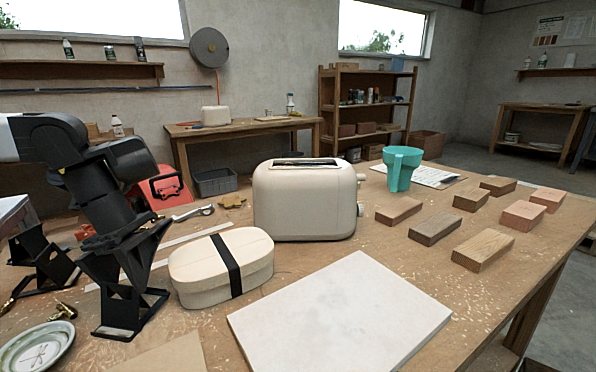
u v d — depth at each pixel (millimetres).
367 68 3609
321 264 537
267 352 342
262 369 321
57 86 1991
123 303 392
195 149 2696
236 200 809
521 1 4196
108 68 2106
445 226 616
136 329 391
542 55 4038
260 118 2595
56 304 446
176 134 1993
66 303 448
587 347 1218
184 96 2487
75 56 1994
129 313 392
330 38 3149
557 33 3915
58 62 1843
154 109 2386
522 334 952
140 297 408
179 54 2359
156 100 2372
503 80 4619
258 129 2409
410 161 827
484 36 4721
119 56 2135
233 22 2518
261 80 2849
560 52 3942
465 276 495
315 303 418
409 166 839
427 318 387
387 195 861
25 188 2070
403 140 4340
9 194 2029
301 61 3037
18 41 1808
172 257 459
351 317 392
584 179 3319
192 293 416
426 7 3873
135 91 2266
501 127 4792
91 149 375
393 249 581
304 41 2979
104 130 2141
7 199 820
